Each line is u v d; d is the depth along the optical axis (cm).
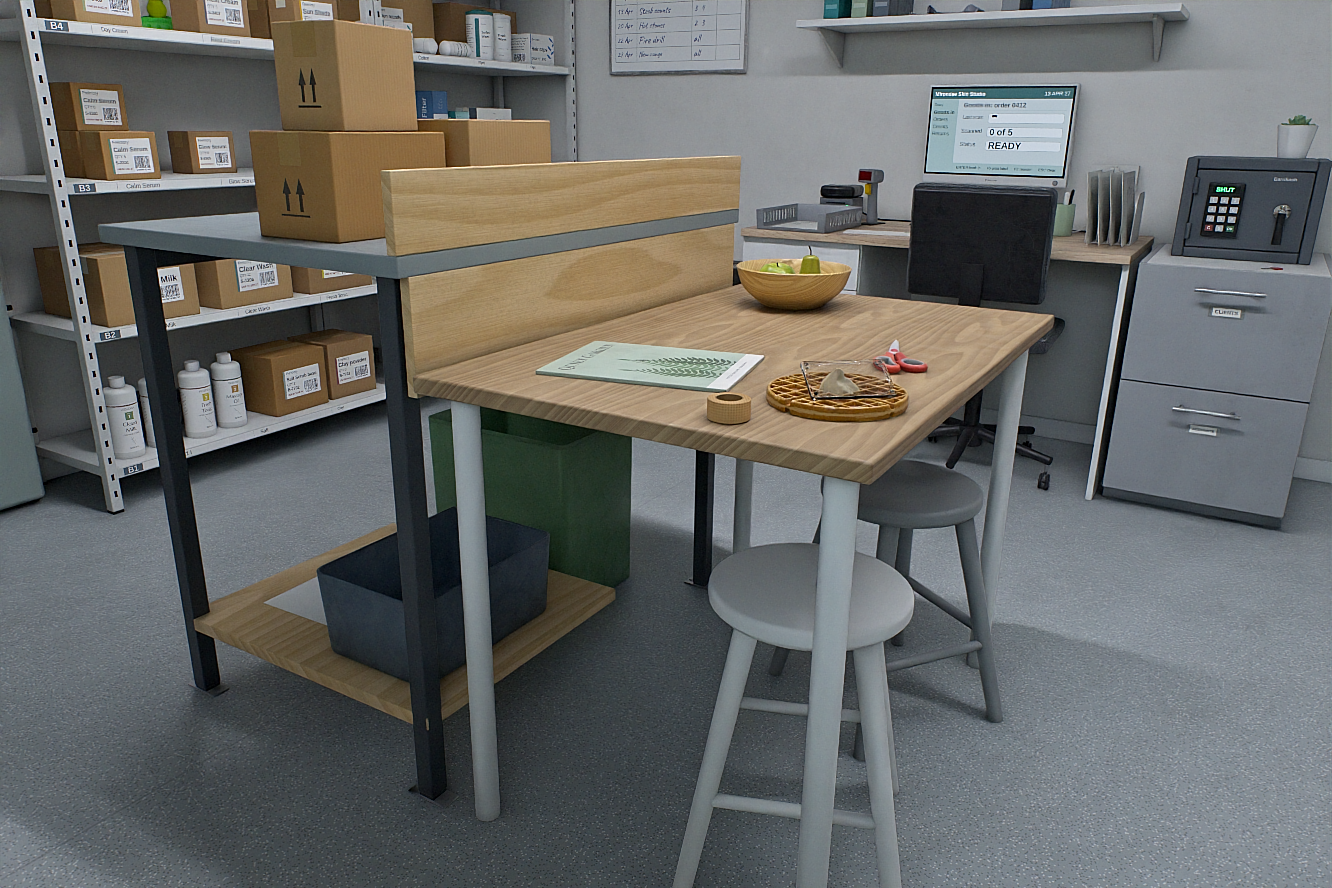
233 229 157.1
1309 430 310.9
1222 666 203.4
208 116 324.4
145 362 169.1
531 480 212.1
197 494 289.4
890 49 346.9
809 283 175.3
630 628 215.7
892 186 359.5
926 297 363.9
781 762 170.9
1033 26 321.2
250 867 145.4
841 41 352.1
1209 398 269.6
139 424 280.9
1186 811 159.9
